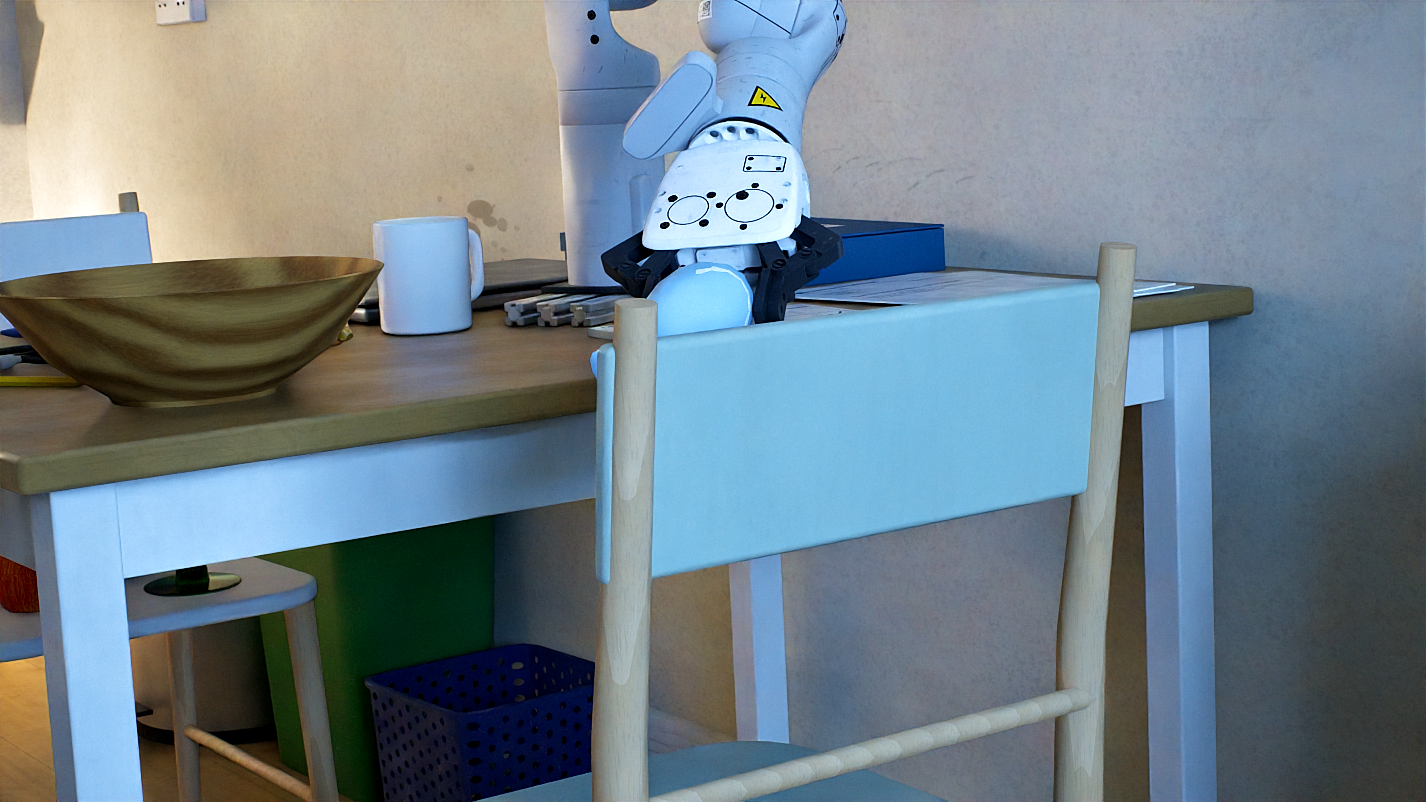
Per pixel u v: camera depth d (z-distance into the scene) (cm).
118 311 154.6
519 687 313.6
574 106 205.7
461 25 316.3
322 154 355.8
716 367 123.6
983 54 232.1
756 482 126.8
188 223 401.5
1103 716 145.9
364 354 187.8
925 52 239.2
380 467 162.6
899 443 132.1
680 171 153.8
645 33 280.4
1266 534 209.3
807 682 269.5
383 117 338.1
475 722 281.8
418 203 332.6
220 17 380.3
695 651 288.0
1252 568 211.2
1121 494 223.8
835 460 129.7
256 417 155.9
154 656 344.4
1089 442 141.0
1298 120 200.6
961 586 244.9
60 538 148.7
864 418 130.3
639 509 121.5
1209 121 208.9
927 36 238.6
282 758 332.2
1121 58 216.8
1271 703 211.3
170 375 159.1
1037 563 234.7
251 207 379.5
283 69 363.4
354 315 210.4
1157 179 214.9
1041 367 137.3
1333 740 205.9
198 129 393.1
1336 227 198.6
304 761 325.9
